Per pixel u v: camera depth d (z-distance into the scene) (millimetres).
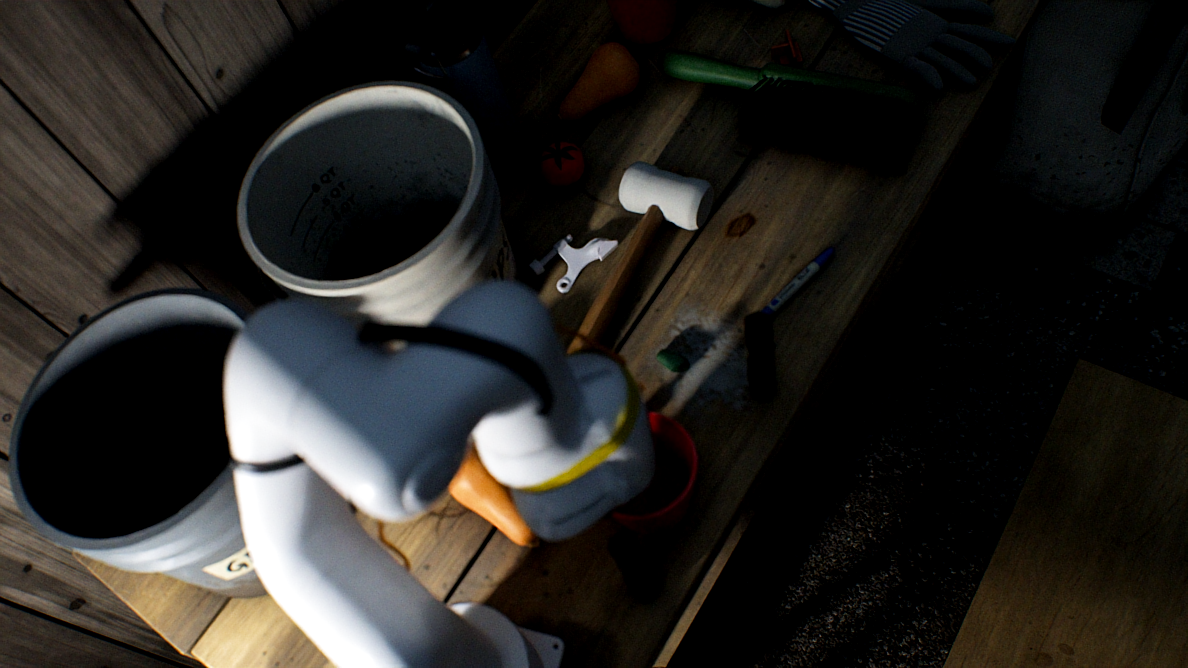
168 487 1033
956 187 1530
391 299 881
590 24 1299
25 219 916
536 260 1102
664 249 1096
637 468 719
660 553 923
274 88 1102
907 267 1924
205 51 1006
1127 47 1450
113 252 1015
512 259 1049
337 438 526
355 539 699
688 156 1155
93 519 892
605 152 1184
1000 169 1747
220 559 863
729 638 1641
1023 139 1667
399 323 556
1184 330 1745
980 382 1777
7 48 835
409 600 666
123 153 977
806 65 1188
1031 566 1600
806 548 1690
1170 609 1524
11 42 836
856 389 1818
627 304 1069
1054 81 1562
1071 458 1673
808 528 1706
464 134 951
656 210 1074
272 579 692
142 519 979
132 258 1038
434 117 980
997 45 1128
